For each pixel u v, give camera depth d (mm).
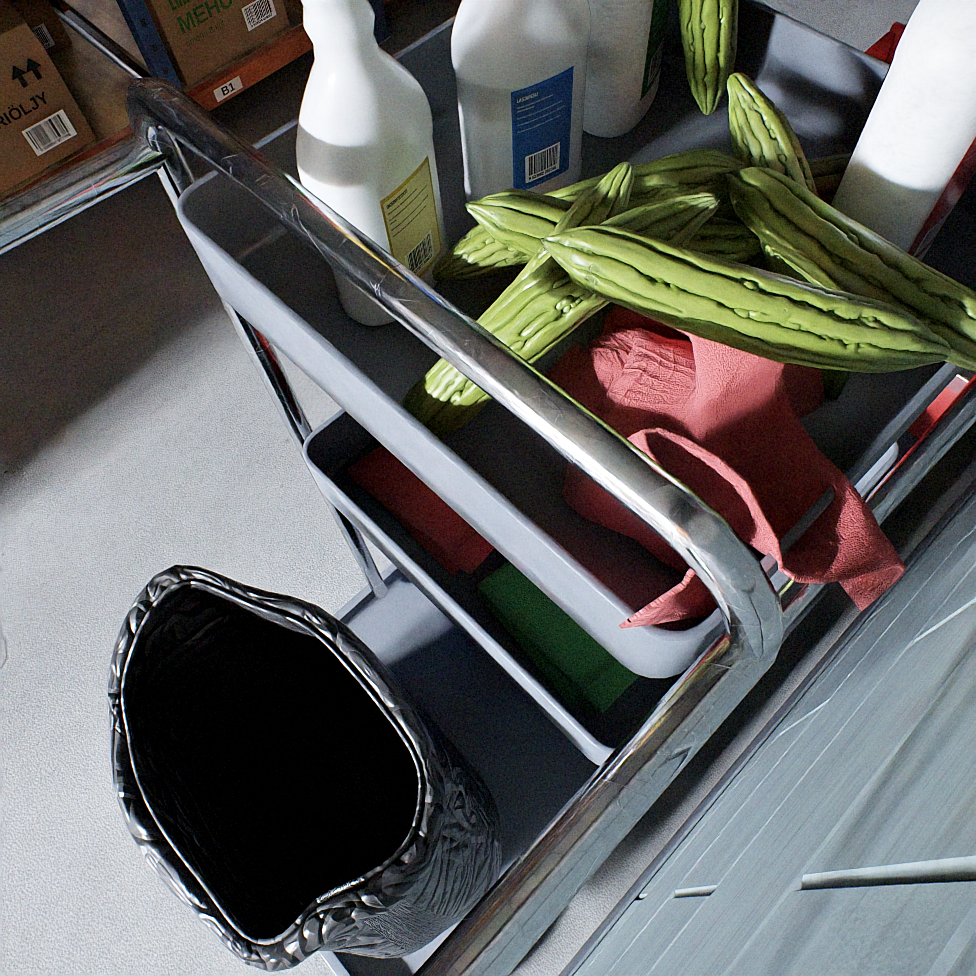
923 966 216
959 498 1319
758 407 408
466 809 723
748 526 357
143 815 601
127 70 1835
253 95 1941
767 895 422
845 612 1274
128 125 1710
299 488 1426
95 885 1140
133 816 599
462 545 726
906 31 379
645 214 371
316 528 1387
